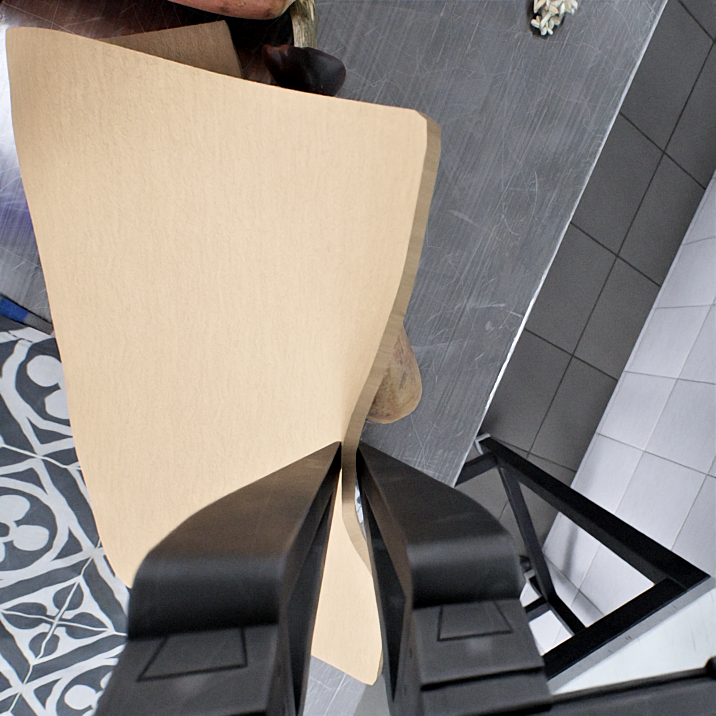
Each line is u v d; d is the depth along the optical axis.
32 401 0.204
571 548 1.223
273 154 0.127
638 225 1.212
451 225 0.255
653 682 0.072
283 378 0.158
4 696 0.227
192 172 0.141
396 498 0.092
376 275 0.110
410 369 0.222
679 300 1.194
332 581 0.180
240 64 0.199
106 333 0.167
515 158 0.259
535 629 1.234
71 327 0.170
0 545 0.212
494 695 0.062
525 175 0.264
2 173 0.188
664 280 1.294
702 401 1.009
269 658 0.061
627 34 0.266
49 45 0.138
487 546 0.075
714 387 0.993
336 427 0.145
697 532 0.903
